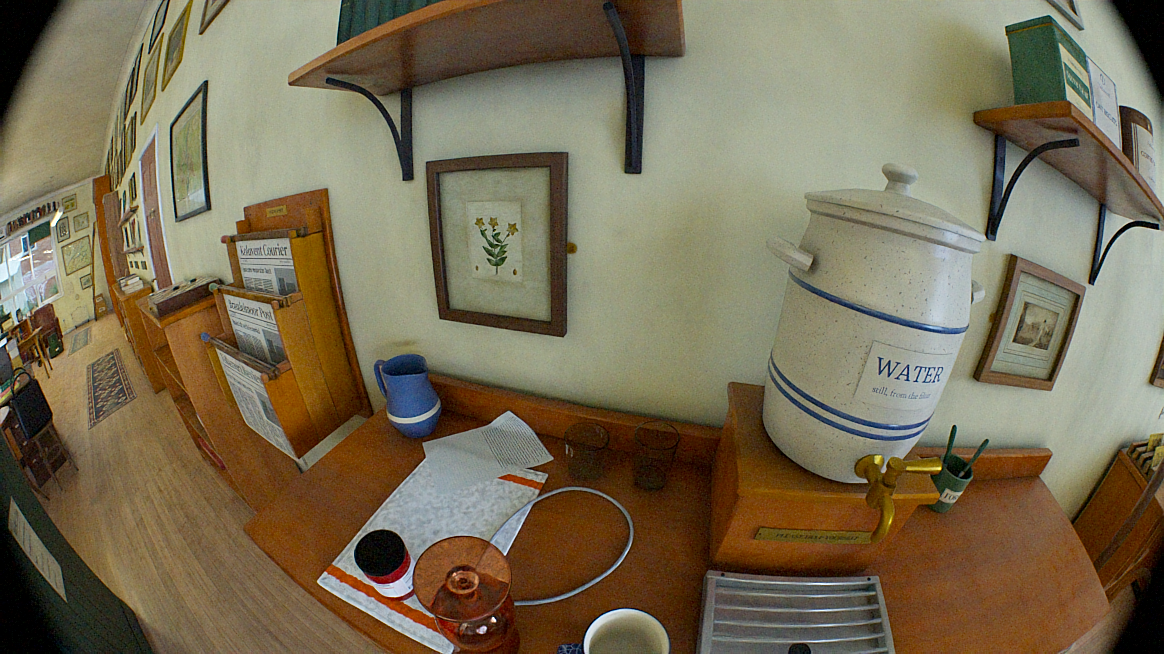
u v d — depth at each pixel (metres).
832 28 0.319
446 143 0.549
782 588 0.348
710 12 0.365
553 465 0.593
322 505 0.447
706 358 0.568
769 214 0.457
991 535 0.303
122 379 1.737
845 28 0.311
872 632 0.254
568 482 0.557
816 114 0.382
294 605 0.821
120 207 1.870
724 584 0.368
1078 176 0.172
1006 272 0.338
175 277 1.287
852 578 0.324
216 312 0.904
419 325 0.719
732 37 0.373
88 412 1.125
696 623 0.328
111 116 1.411
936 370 0.226
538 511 0.499
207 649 0.459
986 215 0.327
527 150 0.519
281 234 0.645
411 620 0.310
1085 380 0.280
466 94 0.506
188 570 0.707
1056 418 0.342
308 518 0.417
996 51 0.203
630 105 0.418
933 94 0.298
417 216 0.620
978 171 0.310
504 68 0.474
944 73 0.274
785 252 0.299
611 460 0.607
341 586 0.327
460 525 0.457
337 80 0.377
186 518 0.935
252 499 1.037
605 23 0.315
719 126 0.431
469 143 0.539
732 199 0.466
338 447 0.578
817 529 0.336
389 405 0.597
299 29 0.517
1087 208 0.196
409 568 0.335
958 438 0.463
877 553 0.326
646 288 0.553
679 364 0.585
